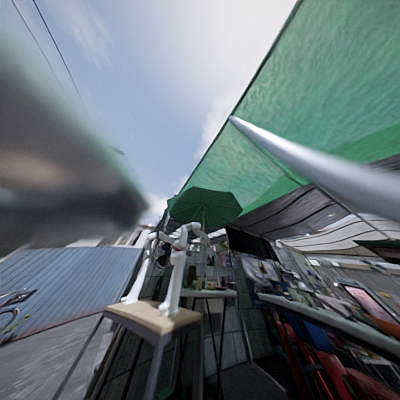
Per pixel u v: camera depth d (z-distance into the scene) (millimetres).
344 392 1253
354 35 748
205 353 1706
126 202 148
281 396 1634
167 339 508
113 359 994
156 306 816
